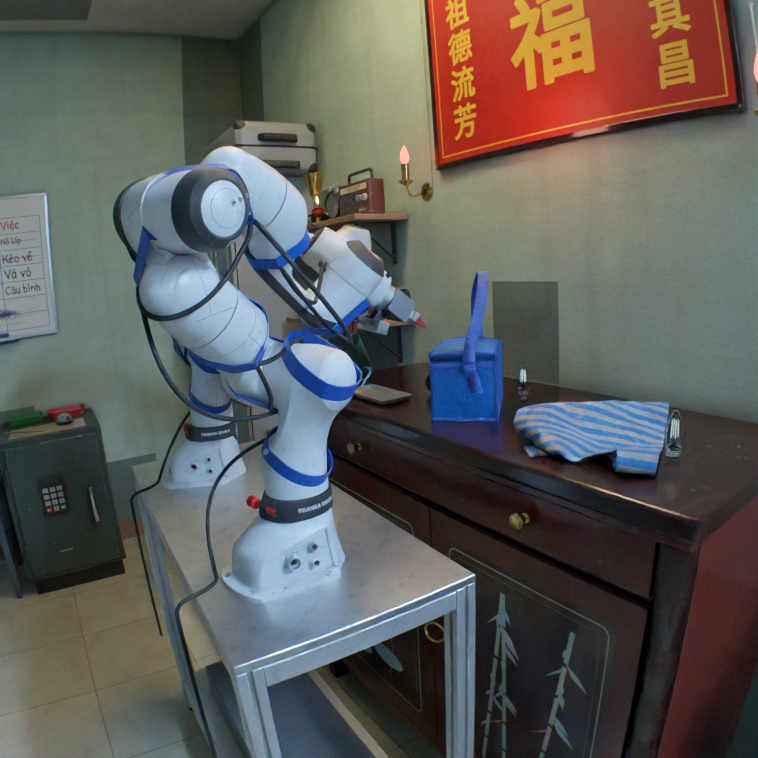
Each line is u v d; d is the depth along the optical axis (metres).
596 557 0.868
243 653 0.733
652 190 1.169
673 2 0.995
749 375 1.050
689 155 1.075
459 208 1.716
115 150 2.728
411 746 1.540
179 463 1.381
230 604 0.858
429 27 1.650
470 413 1.210
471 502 1.120
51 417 2.602
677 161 1.102
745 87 0.931
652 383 1.257
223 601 0.867
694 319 1.141
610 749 0.873
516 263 1.560
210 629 0.809
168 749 1.516
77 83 2.547
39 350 2.653
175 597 2.426
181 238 0.654
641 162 1.177
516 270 1.564
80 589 2.465
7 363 2.564
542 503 0.956
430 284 1.897
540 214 1.457
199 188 0.628
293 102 2.524
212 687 1.567
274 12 2.567
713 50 0.955
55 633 2.094
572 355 1.447
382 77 1.925
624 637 0.833
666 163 1.125
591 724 0.909
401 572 0.939
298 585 0.895
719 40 0.937
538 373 1.557
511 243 1.562
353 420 1.403
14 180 2.457
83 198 2.675
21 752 1.419
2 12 2.065
